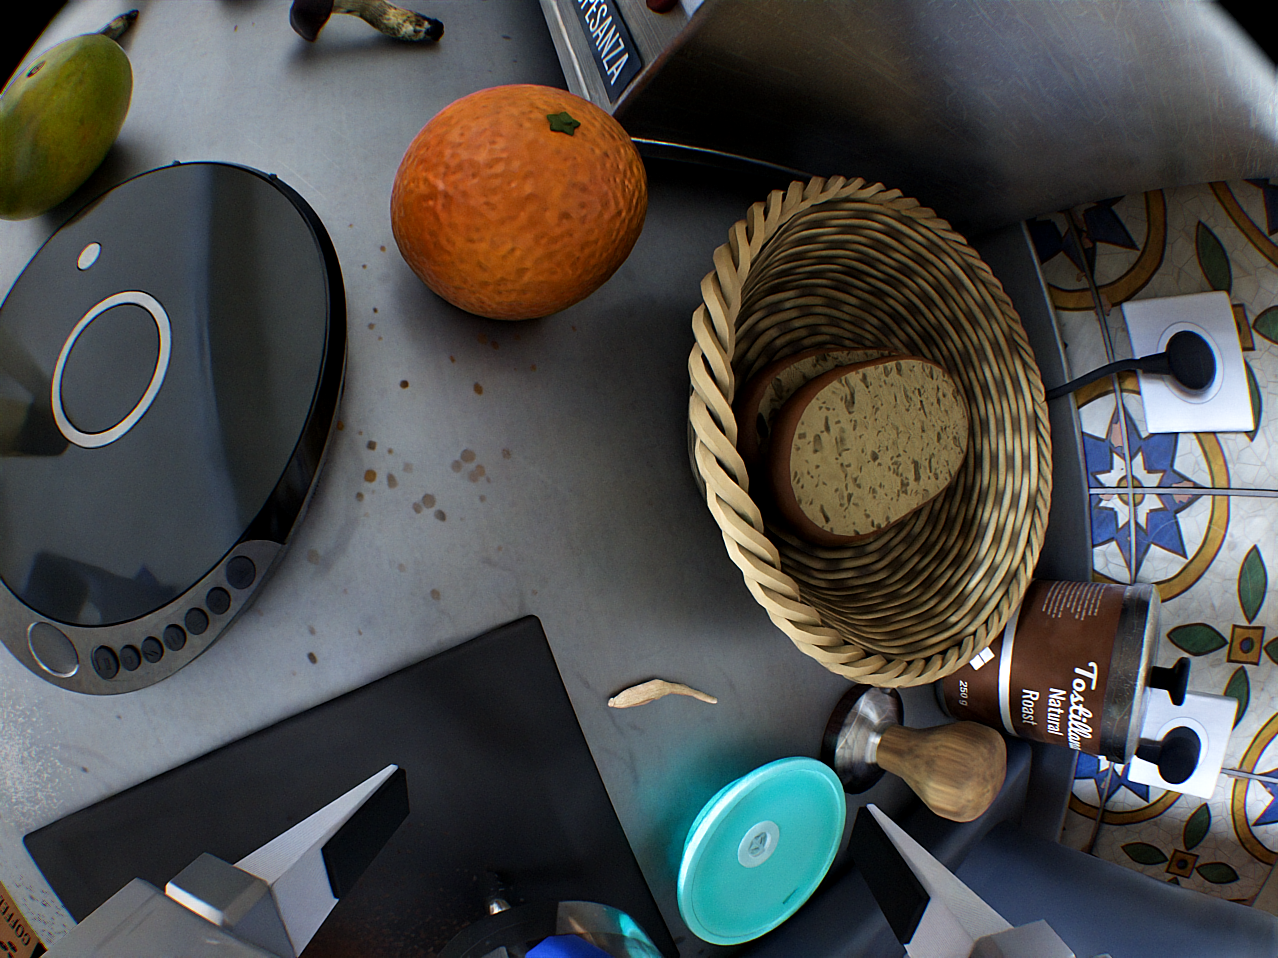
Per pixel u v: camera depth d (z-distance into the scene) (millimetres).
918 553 232
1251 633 158
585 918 112
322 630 126
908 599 205
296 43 84
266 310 90
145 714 98
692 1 68
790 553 198
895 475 186
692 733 188
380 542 133
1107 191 135
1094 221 177
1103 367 203
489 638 145
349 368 124
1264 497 136
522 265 99
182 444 84
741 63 91
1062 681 195
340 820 72
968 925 54
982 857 224
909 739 203
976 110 101
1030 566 202
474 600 147
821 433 164
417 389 134
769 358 188
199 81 68
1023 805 273
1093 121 82
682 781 188
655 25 81
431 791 137
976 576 210
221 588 93
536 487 154
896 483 187
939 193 177
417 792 135
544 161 83
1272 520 133
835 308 206
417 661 140
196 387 84
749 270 119
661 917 182
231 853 106
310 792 120
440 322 135
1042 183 147
